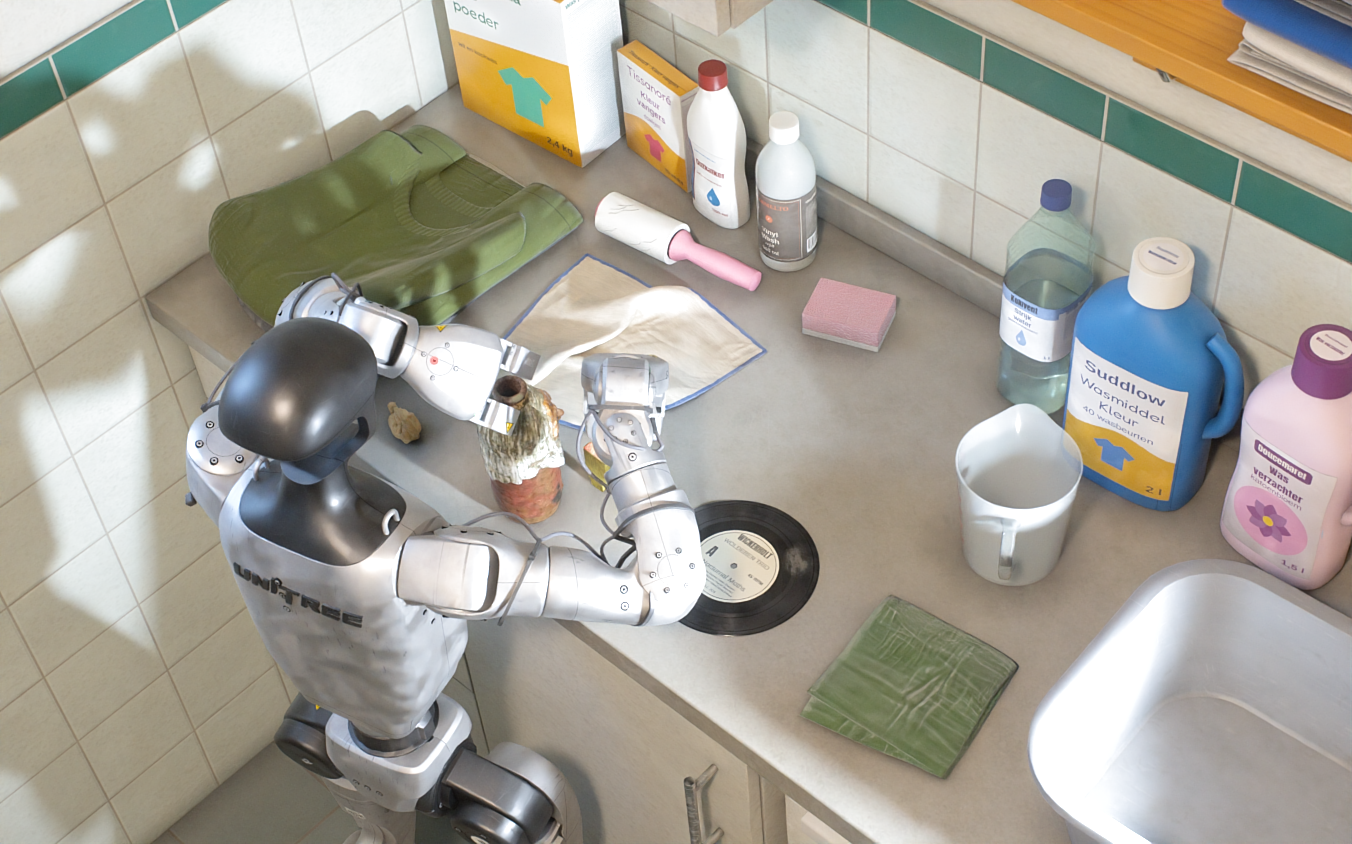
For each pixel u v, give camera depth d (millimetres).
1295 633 1807
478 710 2511
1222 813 1820
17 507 2380
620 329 2267
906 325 2261
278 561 1827
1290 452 1870
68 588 2514
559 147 2479
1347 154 1458
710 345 2257
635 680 2001
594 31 2366
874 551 2049
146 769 2811
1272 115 1486
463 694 2511
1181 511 2060
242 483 1862
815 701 1923
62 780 2686
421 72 2543
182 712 2810
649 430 1867
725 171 2320
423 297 2258
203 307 2350
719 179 2335
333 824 2907
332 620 1845
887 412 2175
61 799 2703
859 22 2152
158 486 2548
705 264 2306
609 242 2383
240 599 2785
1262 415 1876
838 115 2273
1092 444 2052
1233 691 1895
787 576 2033
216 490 1871
